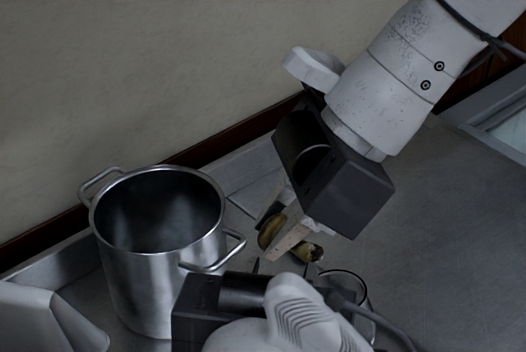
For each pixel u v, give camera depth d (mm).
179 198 1097
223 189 1234
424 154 1275
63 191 1116
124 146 1147
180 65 1143
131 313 1034
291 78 1289
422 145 1292
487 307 1043
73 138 1087
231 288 618
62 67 1026
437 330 1021
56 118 1056
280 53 1250
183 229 1128
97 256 1139
